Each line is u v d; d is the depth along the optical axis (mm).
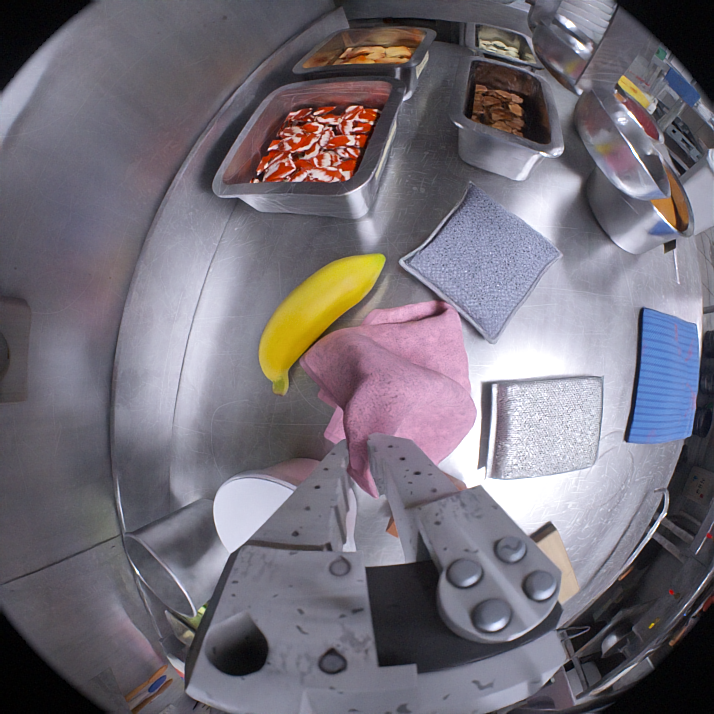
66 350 128
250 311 246
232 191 184
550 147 124
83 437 153
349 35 185
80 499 139
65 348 127
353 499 201
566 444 157
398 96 154
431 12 149
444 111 207
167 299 220
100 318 159
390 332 200
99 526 159
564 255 180
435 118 209
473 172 201
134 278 177
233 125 191
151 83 88
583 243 173
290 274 237
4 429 61
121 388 186
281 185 172
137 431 213
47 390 111
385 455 87
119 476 188
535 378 186
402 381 105
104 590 132
